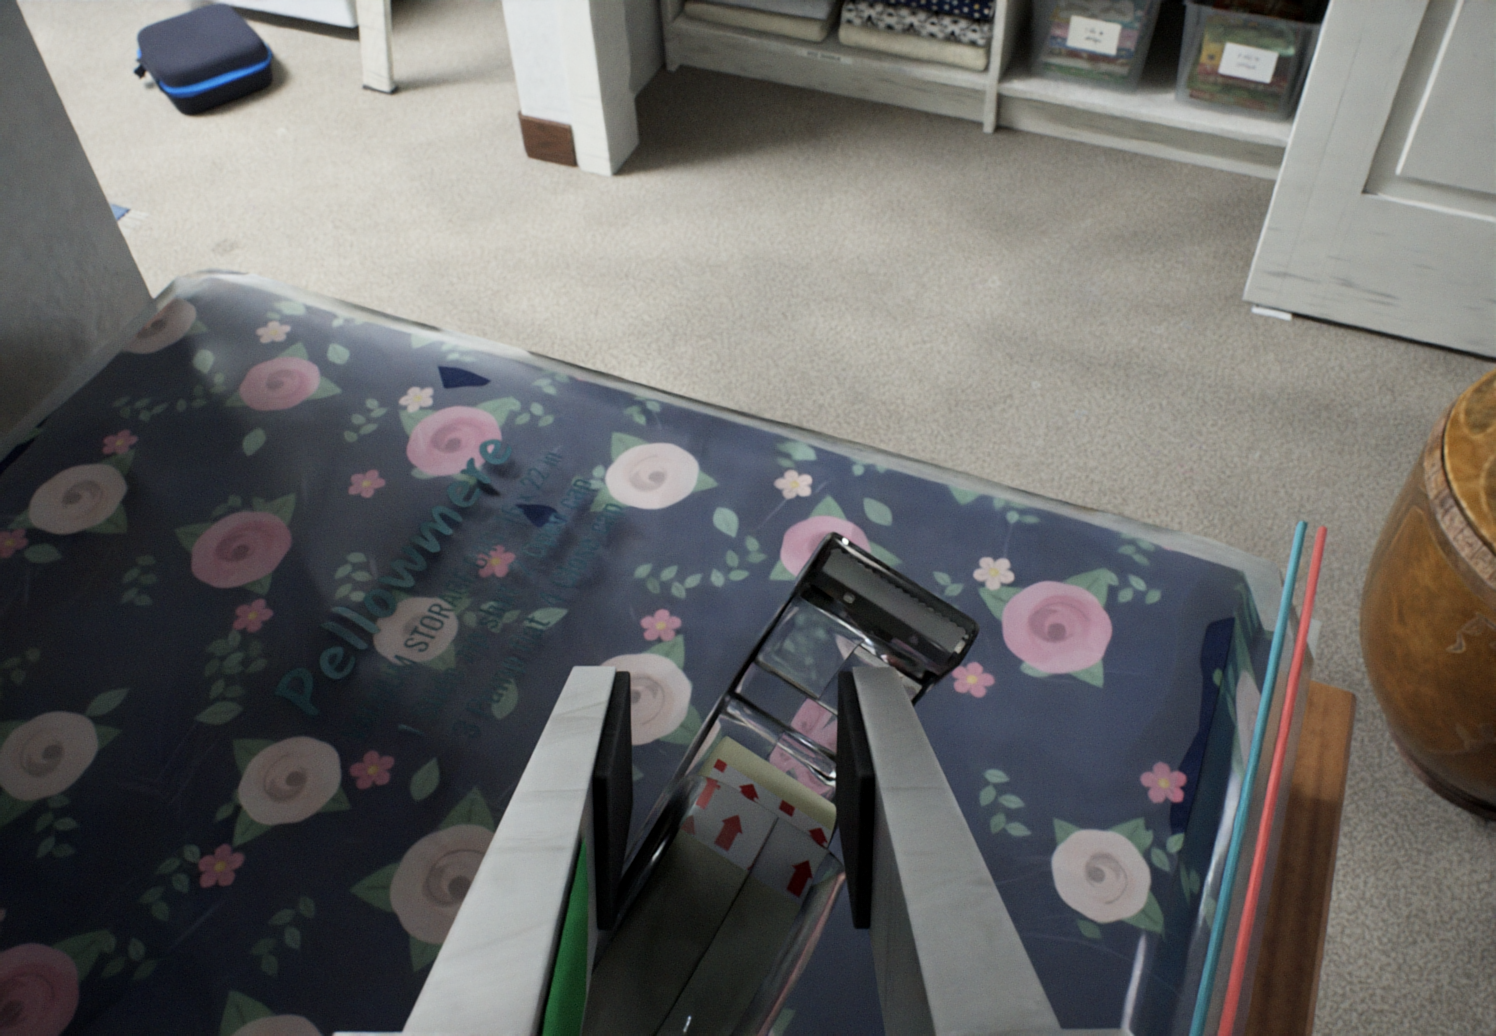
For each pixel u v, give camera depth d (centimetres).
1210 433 192.7
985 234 224.7
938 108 248.4
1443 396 196.5
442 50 269.6
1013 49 242.4
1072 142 242.0
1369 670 147.2
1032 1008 11.1
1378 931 143.0
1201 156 235.1
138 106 259.3
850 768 16.6
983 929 12.2
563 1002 12.5
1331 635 168.8
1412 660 135.8
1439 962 140.5
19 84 59.7
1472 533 123.7
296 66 267.3
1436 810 152.3
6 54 58.7
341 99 258.5
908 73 242.3
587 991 14.9
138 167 245.3
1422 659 134.2
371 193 237.5
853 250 222.8
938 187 233.9
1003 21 228.1
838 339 208.2
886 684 17.9
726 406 199.0
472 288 219.0
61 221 64.0
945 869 13.3
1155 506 183.8
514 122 251.3
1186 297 212.7
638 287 217.9
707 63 260.8
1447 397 196.4
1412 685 137.2
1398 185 187.6
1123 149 240.0
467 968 11.5
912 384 201.1
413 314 215.1
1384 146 184.5
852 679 18.3
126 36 277.7
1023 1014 11.0
